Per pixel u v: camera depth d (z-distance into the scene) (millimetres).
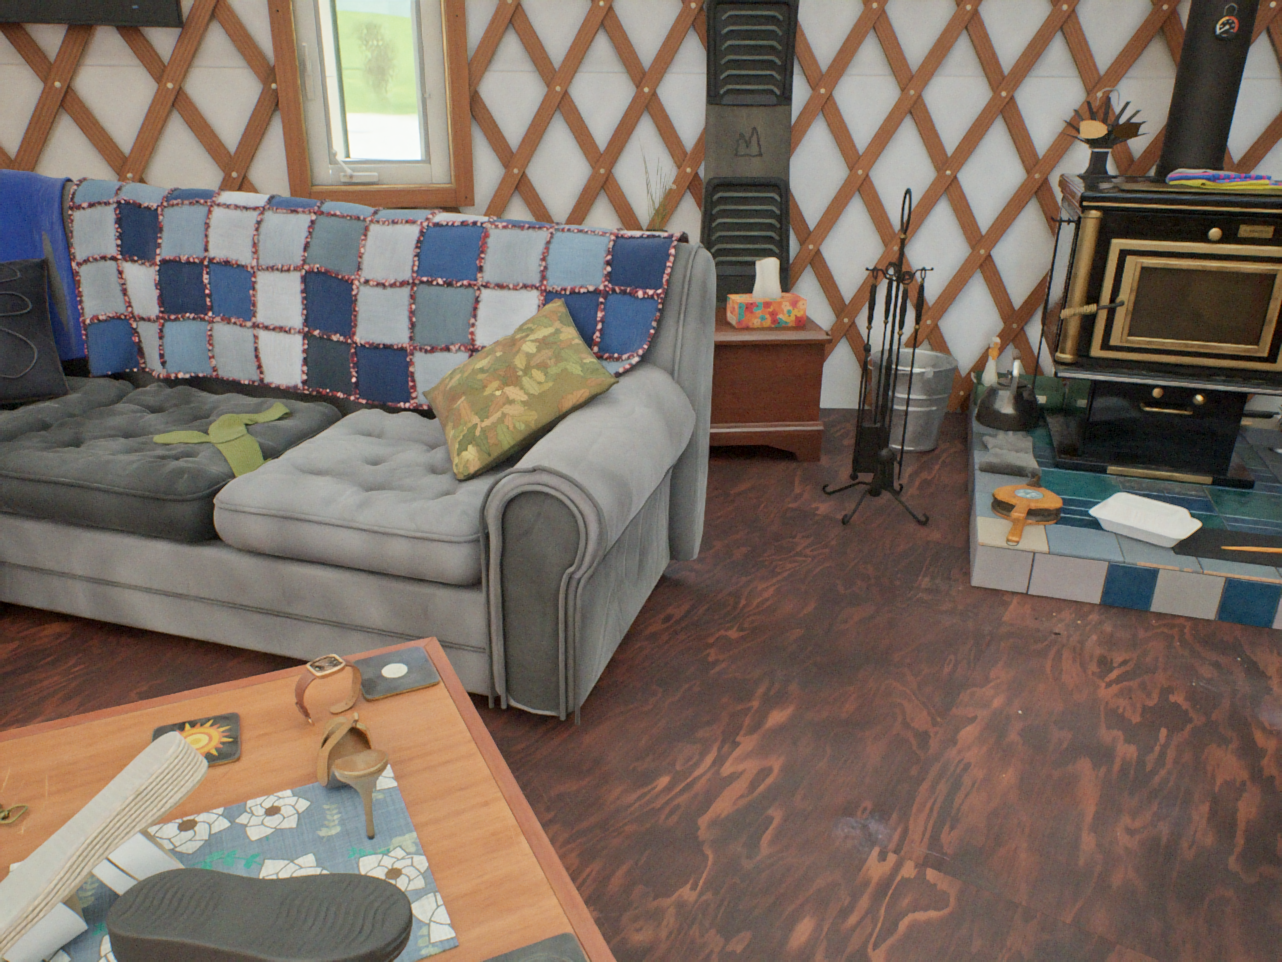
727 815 1681
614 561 1913
